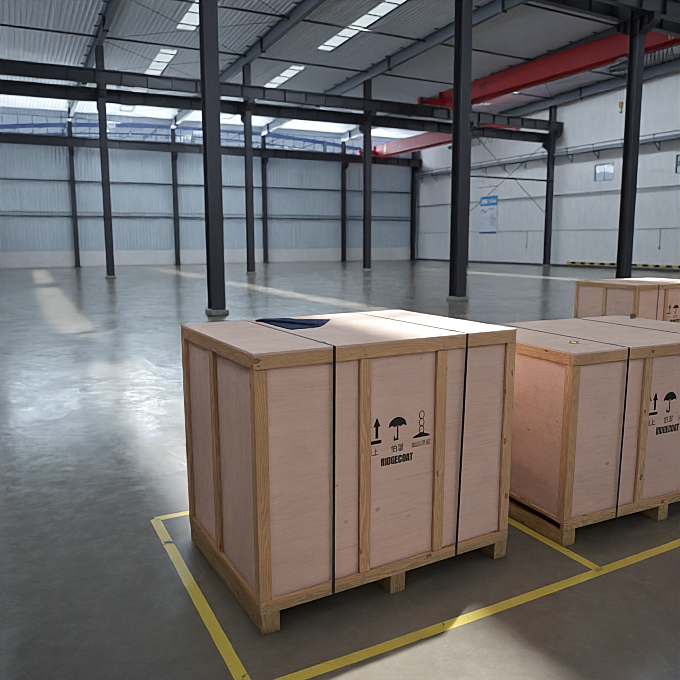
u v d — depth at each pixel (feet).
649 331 14.102
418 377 10.194
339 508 9.780
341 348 9.321
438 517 10.730
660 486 13.060
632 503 12.691
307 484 9.435
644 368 12.295
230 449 10.037
